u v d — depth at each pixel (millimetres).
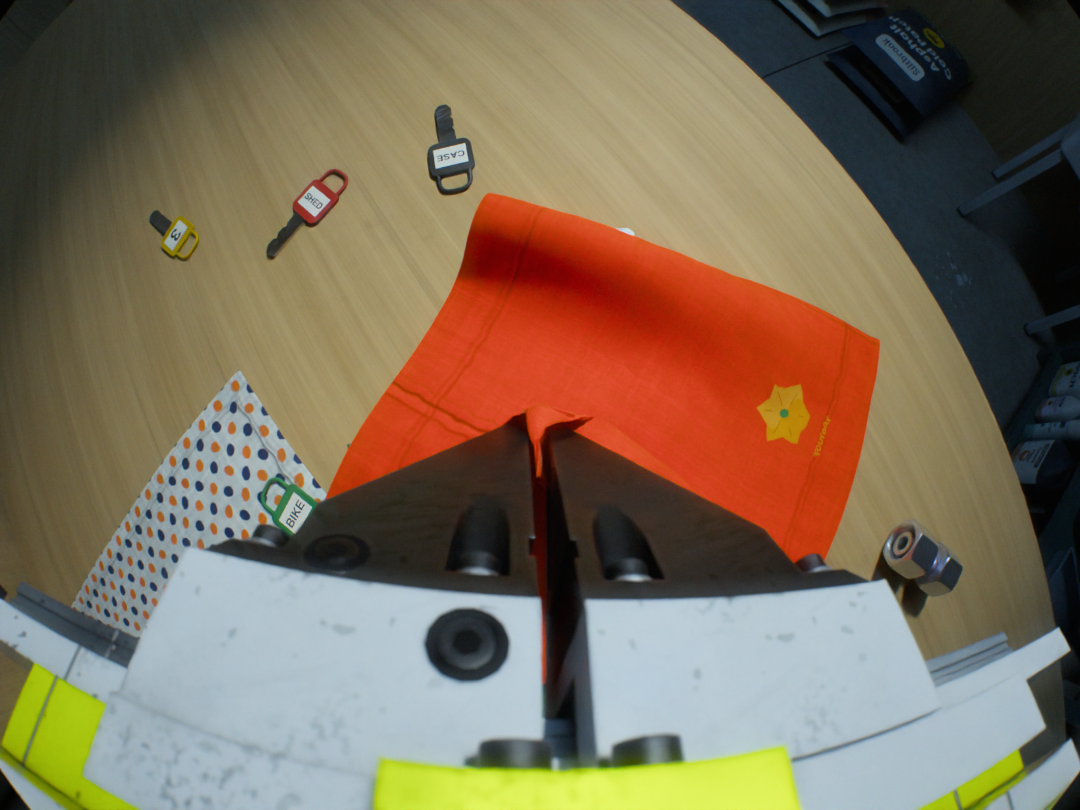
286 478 208
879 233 218
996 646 53
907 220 1156
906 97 1027
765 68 1219
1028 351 1103
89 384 218
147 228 228
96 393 217
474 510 69
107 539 207
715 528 68
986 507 200
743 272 216
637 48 233
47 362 221
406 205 223
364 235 222
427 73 233
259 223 225
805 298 215
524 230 190
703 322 193
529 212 189
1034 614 189
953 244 1147
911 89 999
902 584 197
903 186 1169
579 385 204
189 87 241
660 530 66
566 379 205
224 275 222
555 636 73
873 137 1190
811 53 1231
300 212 222
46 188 239
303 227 223
